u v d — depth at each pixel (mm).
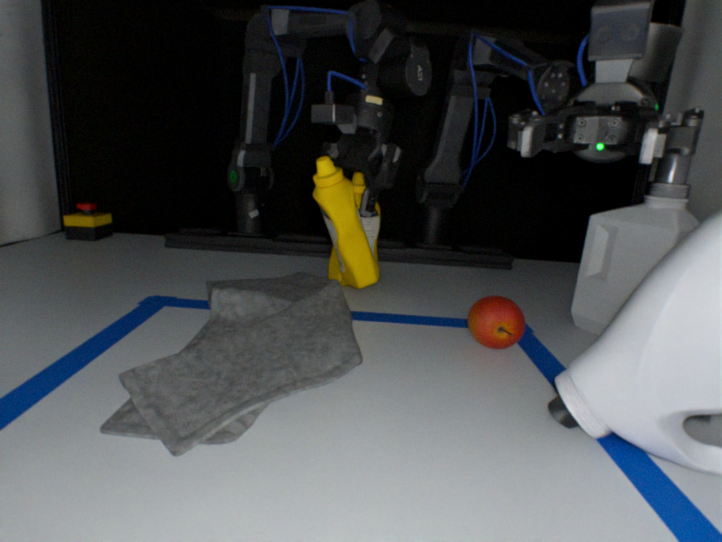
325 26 647
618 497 282
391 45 563
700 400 279
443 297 684
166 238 880
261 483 276
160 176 2745
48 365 399
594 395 320
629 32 318
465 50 668
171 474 278
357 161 605
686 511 272
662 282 297
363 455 310
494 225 4033
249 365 407
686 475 306
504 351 499
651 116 291
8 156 821
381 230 4045
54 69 887
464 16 3396
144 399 341
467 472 299
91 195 2032
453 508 266
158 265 755
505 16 3322
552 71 479
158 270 725
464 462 309
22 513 238
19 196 852
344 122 550
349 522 251
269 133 3815
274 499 264
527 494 281
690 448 304
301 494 270
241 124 850
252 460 297
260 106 834
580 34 3463
